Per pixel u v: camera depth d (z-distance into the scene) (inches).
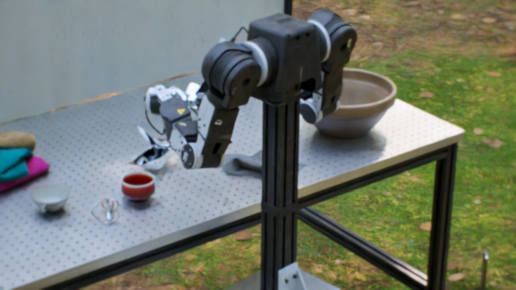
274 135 106.92
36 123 133.58
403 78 223.85
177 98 108.42
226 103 100.17
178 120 106.69
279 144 106.82
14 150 119.57
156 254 112.51
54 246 109.33
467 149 196.34
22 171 118.91
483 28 249.00
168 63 144.98
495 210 177.59
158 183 120.83
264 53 100.92
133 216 114.59
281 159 107.39
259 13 150.94
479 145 197.77
